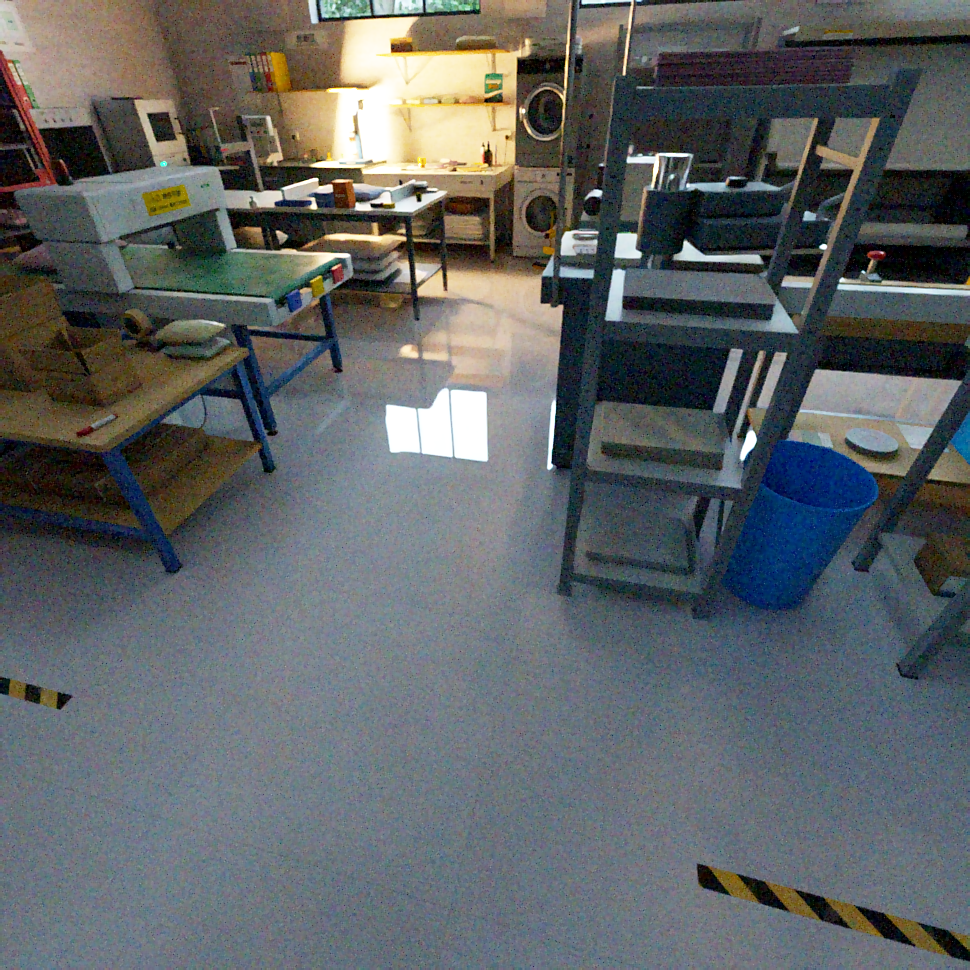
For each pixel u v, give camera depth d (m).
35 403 1.836
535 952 1.114
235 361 2.140
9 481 2.148
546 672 1.645
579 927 1.145
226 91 5.910
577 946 1.120
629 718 1.521
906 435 2.367
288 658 1.702
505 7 4.849
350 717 1.538
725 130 4.997
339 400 3.114
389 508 2.303
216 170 2.874
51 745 1.487
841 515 1.503
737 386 1.691
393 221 3.756
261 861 1.254
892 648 1.693
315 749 1.465
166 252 3.065
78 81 4.937
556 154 4.969
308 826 1.312
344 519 2.249
